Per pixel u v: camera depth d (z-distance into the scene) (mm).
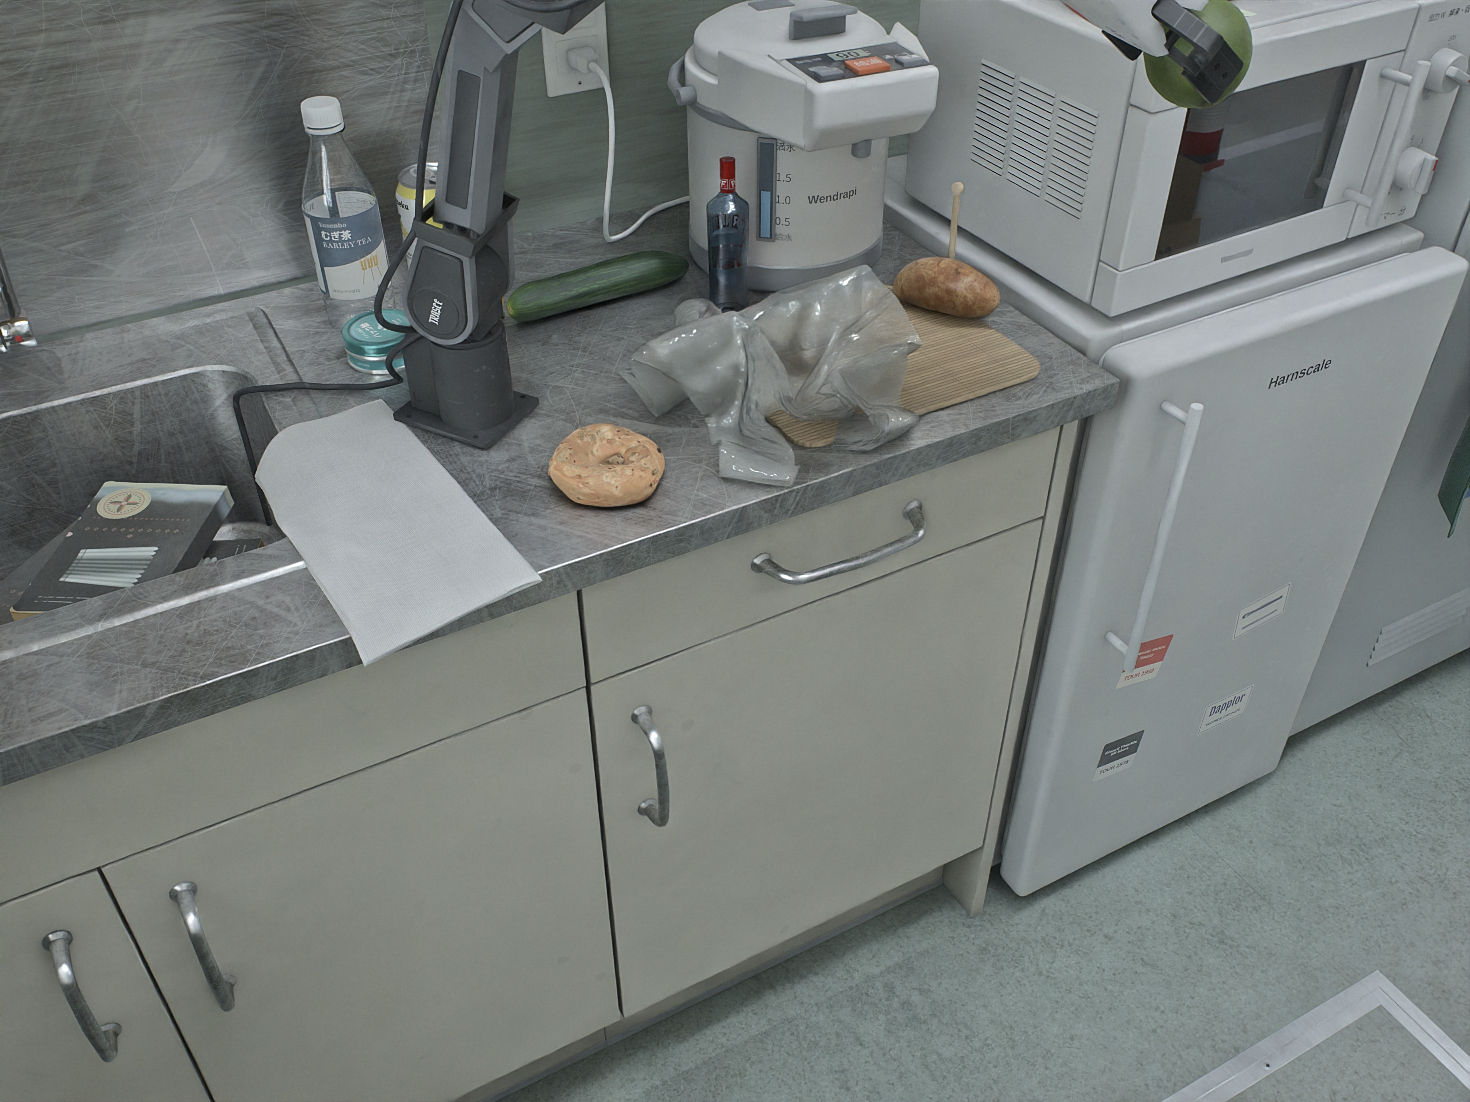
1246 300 1333
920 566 1263
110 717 864
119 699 874
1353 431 1456
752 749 1296
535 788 1171
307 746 1014
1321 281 1347
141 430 1204
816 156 1223
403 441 1107
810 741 1337
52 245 1202
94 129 1165
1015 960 1691
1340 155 1290
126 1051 1104
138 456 1215
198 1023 1128
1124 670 1427
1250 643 1621
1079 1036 1608
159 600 946
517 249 1391
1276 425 1372
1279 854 1822
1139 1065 1578
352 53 1236
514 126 1357
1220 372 1270
